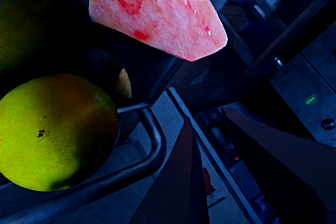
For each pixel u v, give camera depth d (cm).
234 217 237.1
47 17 23.3
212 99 383.3
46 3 22.2
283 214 10.7
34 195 228.1
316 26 113.6
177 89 287.5
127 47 32.7
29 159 23.6
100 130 25.4
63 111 24.0
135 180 39.5
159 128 46.2
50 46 26.2
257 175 12.0
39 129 23.7
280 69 117.4
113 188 37.1
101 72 34.0
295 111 115.8
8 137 23.6
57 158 23.9
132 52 34.0
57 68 29.2
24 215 30.2
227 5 205.6
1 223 28.9
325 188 7.3
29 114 23.7
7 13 21.1
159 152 43.4
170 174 10.1
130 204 262.0
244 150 12.4
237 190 238.1
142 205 8.9
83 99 25.1
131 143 302.3
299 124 561.9
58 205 32.4
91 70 32.6
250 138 10.9
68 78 26.1
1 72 25.6
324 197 7.2
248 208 232.4
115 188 37.3
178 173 10.0
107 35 29.1
